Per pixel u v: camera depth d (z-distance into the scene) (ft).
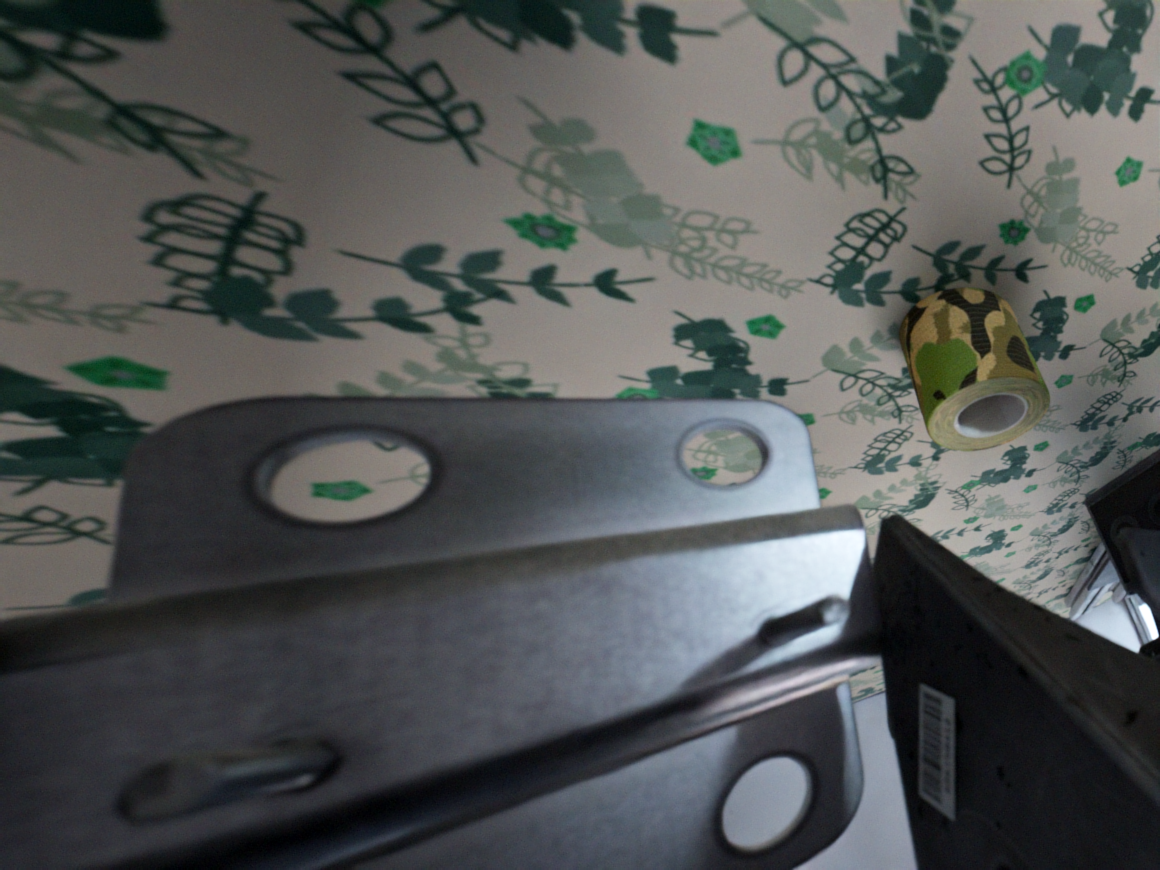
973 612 0.216
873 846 2.084
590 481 0.256
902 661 0.253
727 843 0.245
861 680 2.080
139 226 0.366
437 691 0.170
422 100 0.375
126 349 0.413
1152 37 0.559
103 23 0.300
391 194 0.407
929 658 0.237
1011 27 0.495
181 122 0.339
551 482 0.247
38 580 0.518
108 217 0.357
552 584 0.196
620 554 0.212
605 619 0.202
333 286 0.436
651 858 0.228
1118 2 0.518
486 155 0.412
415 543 0.214
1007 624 0.209
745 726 0.264
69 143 0.327
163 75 0.322
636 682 0.202
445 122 0.388
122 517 0.175
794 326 0.655
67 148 0.328
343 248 0.420
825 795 0.276
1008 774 0.195
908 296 0.693
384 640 0.167
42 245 0.354
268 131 0.357
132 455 0.180
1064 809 0.174
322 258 0.419
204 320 0.419
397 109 0.373
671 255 0.528
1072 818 0.172
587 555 0.206
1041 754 0.183
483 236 0.452
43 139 0.322
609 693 0.196
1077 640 0.211
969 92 0.525
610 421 0.269
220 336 0.430
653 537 0.224
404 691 0.166
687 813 0.240
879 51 0.467
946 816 0.221
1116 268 0.819
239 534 0.188
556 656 0.190
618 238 0.496
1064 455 1.260
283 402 0.204
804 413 0.782
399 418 0.222
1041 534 1.627
